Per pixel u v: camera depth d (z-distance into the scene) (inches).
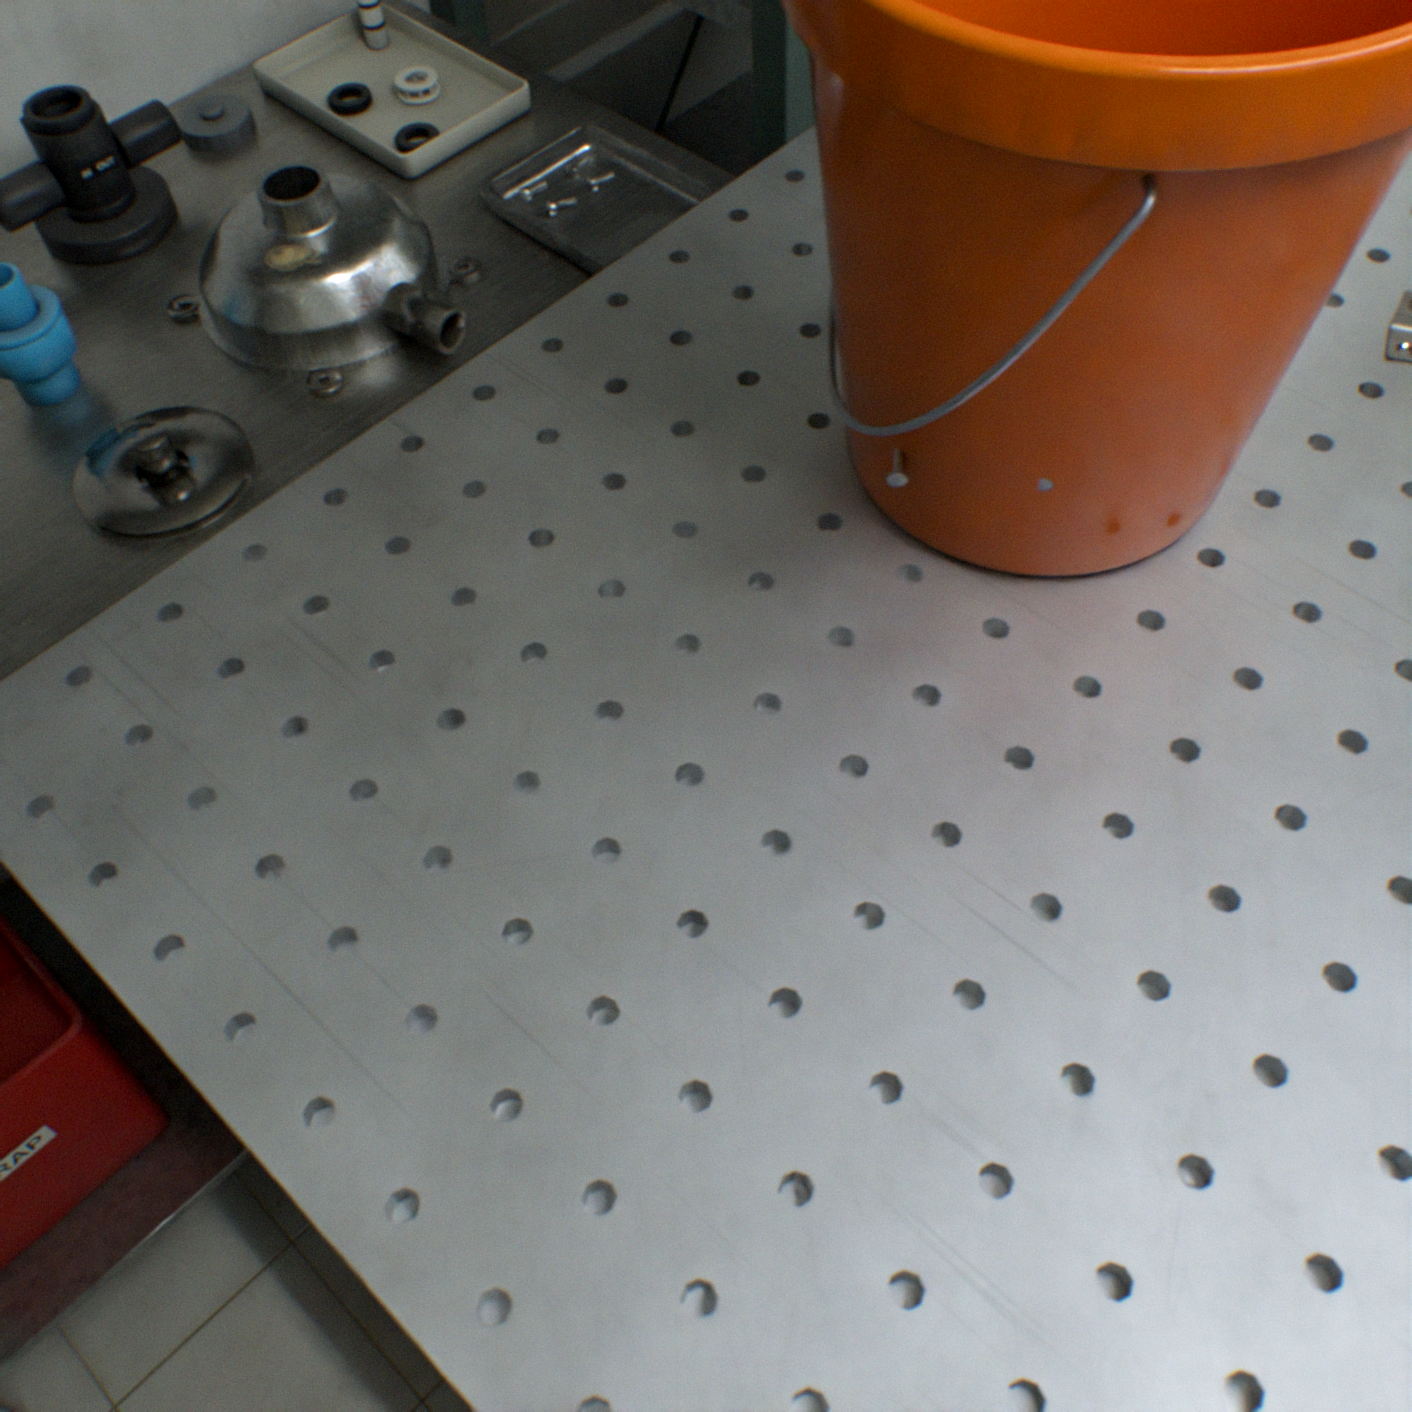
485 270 39.04
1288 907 21.71
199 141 42.82
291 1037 21.29
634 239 39.33
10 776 24.36
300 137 43.28
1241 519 26.36
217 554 27.15
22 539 33.92
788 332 30.07
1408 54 16.28
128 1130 48.40
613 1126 20.25
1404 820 22.49
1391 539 25.89
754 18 38.82
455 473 28.11
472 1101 20.57
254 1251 54.56
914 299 21.17
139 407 36.47
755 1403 18.06
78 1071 44.14
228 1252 54.59
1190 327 19.99
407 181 41.67
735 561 26.39
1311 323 21.96
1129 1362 18.11
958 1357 18.25
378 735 24.47
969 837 22.71
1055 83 16.50
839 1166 19.76
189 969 22.04
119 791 24.06
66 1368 52.43
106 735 24.77
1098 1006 20.93
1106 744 23.61
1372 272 30.25
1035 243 18.96
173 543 33.60
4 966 53.29
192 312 38.25
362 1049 21.12
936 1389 18.04
